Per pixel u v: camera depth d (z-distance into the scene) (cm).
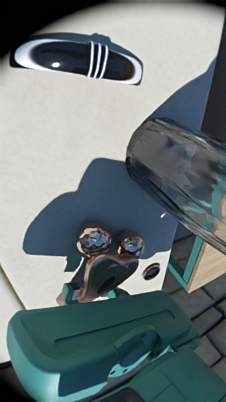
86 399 59.7
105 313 19.4
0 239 17.5
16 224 17.7
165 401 10.9
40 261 21.6
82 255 24.6
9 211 16.6
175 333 20.6
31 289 23.1
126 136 18.8
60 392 11.8
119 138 18.5
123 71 13.4
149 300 24.6
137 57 15.0
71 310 17.8
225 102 56.6
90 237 19.6
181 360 13.9
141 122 18.8
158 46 15.3
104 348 14.2
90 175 19.1
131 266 23.0
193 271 57.6
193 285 61.2
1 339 25.0
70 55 10.7
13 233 18.0
